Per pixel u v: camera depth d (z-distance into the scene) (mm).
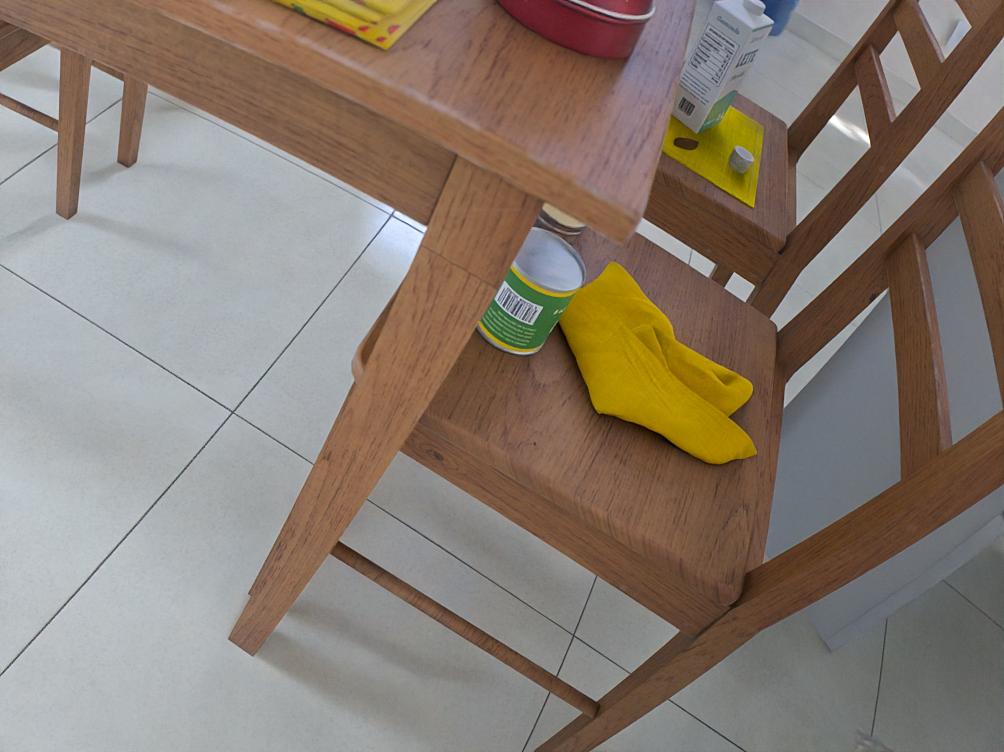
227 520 1090
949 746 791
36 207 1461
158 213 1460
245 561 1053
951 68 563
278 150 1590
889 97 722
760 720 872
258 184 1521
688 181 878
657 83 421
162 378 1235
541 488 614
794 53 2208
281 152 1586
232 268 1381
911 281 519
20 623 996
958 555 705
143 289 1345
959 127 1981
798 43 2275
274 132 519
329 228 1453
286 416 1197
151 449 1157
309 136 503
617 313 713
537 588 1021
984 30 513
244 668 963
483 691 934
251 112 522
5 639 983
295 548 775
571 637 973
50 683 949
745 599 536
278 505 1105
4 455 1146
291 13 430
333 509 701
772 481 626
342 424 632
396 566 1047
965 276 662
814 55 2233
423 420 656
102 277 1359
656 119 394
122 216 1452
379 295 1354
